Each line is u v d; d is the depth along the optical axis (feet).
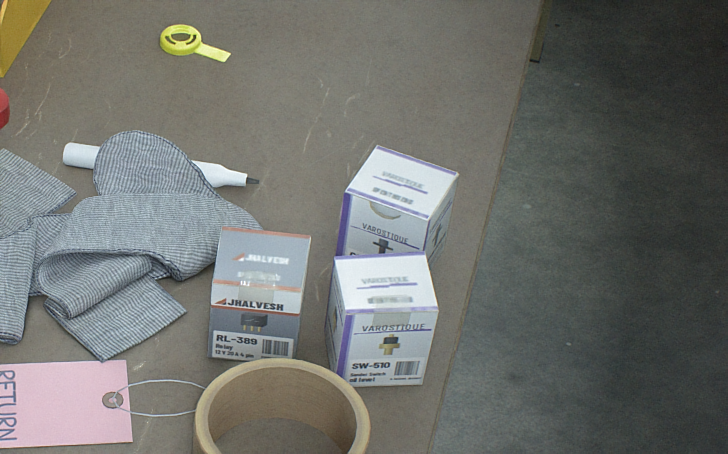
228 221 3.669
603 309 7.400
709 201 7.810
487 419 7.024
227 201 3.731
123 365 3.476
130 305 3.562
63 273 3.596
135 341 3.502
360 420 3.196
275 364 3.281
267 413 3.384
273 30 4.134
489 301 7.429
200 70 4.043
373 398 3.424
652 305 7.414
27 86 4.008
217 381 3.255
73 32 4.130
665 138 8.071
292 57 4.072
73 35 4.123
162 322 3.534
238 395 3.311
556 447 6.934
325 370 3.272
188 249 3.587
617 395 7.102
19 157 3.839
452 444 6.944
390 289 3.309
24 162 3.829
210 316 3.393
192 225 3.654
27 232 3.582
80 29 4.137
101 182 3.784
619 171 7.932
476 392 7.113
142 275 3.587
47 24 4.149
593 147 8.033
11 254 3.556
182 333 3.532
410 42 4.106
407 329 3.313
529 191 7.851
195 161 3.785
